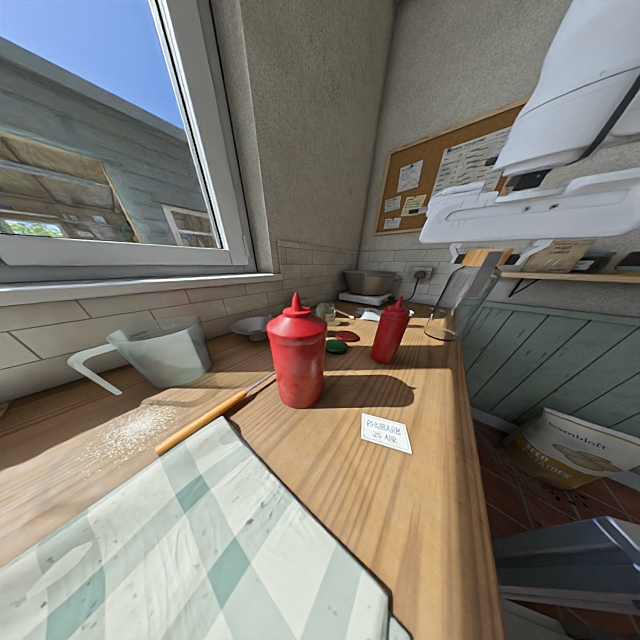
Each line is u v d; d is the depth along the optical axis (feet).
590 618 1.369
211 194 1.401
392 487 0.516
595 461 1.853
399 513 0.462
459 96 1.835
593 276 1.443
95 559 0.374
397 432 0.679
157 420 0.722
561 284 1.910
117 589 0.343
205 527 0.423
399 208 2.560
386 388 0.924
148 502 0.447
